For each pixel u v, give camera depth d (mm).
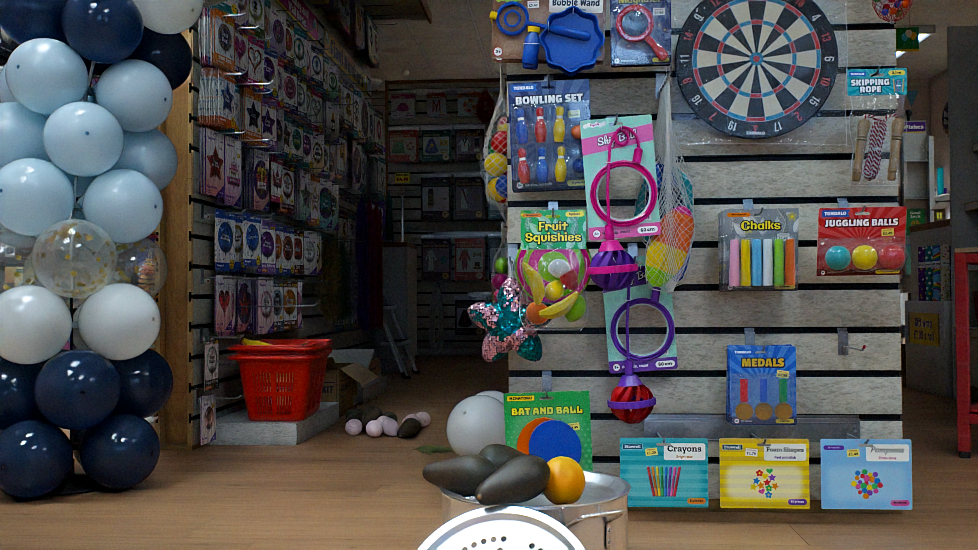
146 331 2415
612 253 1994
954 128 4394
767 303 2158
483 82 7746
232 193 3305
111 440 2357
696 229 2174
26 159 2364
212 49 3110
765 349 2025
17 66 2355
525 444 2064
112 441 2356
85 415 2298
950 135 4394
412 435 3305
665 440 2037
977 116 4387
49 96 2383
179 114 3134
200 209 3146
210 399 3118
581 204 2207
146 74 2475
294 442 3149
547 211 2037
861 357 2140
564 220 2034
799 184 2159
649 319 2177
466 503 1317
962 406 2836
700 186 2175
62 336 2341
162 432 3094
